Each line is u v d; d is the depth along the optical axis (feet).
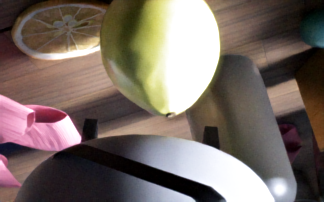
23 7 1.007
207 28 0.921
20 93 1.241
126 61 0.904
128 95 0.941
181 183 0.465
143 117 1.450
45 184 0.553
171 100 0.915
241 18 1.167
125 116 1.426
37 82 1.218
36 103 1.289
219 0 1.102
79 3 1.009
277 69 1.377
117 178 0.529
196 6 0.923
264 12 1.165
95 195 0.514
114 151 0.562
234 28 1.193
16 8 1.005
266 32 1.230
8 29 1.053
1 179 1.370
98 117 1.403
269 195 0.590
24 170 1.576
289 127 1.673
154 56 0.889
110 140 0.582
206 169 0.554
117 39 0.908
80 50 1.136
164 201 0.506
